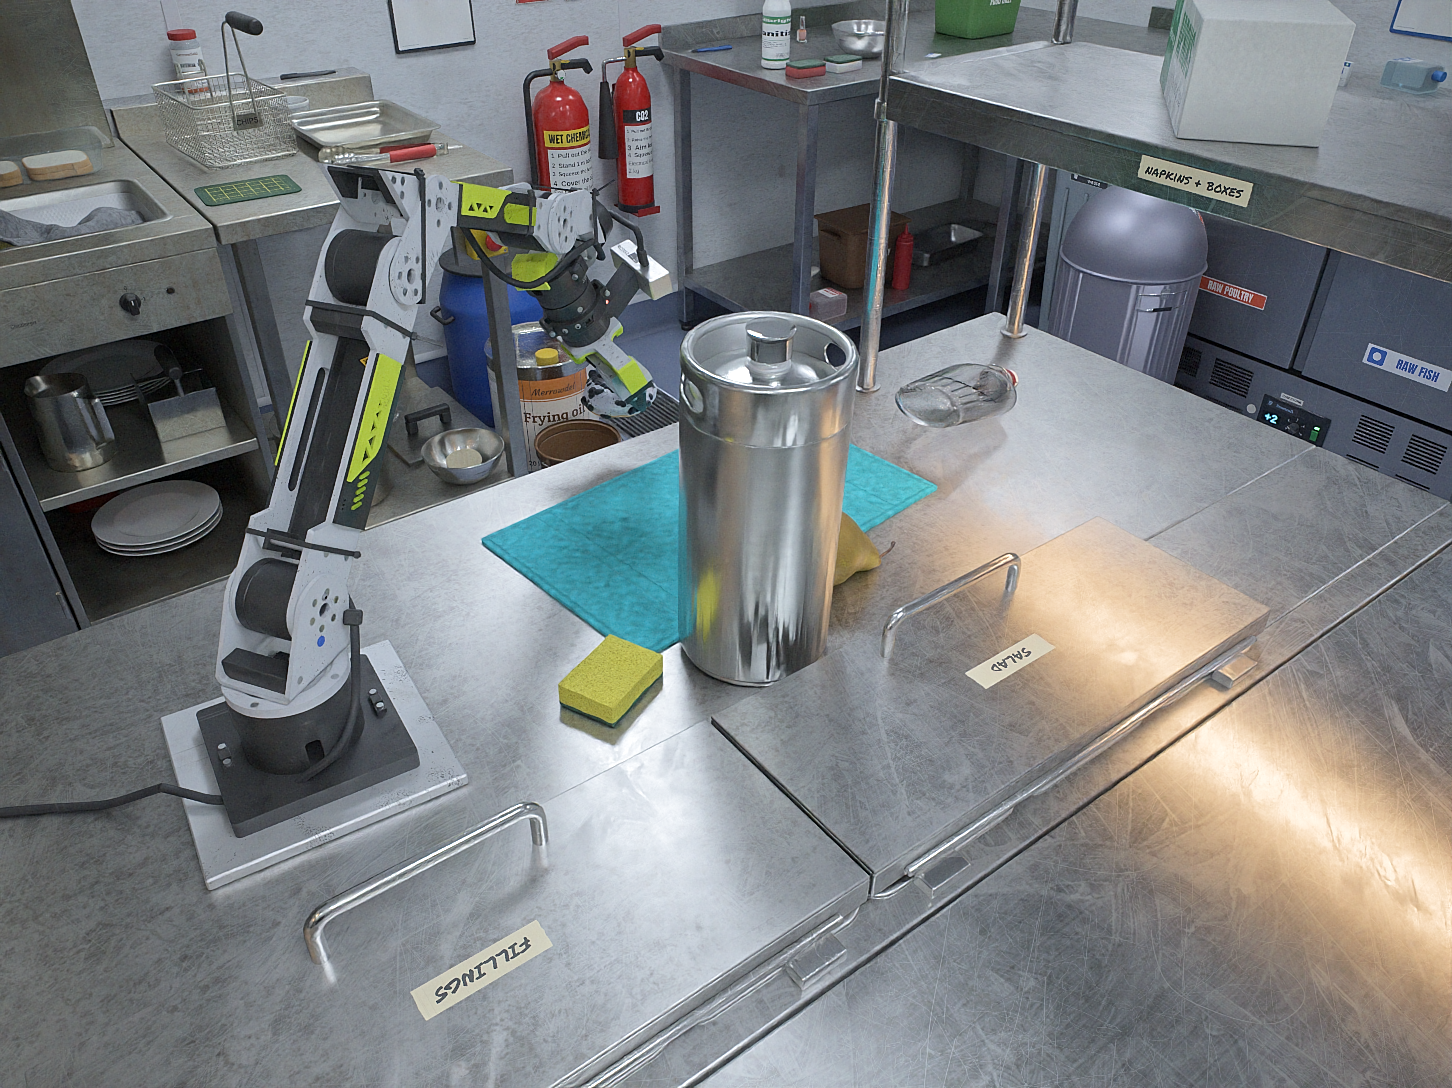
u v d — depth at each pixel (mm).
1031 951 746
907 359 1511
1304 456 1293
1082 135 1032
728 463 828
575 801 811
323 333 841
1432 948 747
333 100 2697
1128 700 900
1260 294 2823
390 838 826
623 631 1021
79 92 2311
